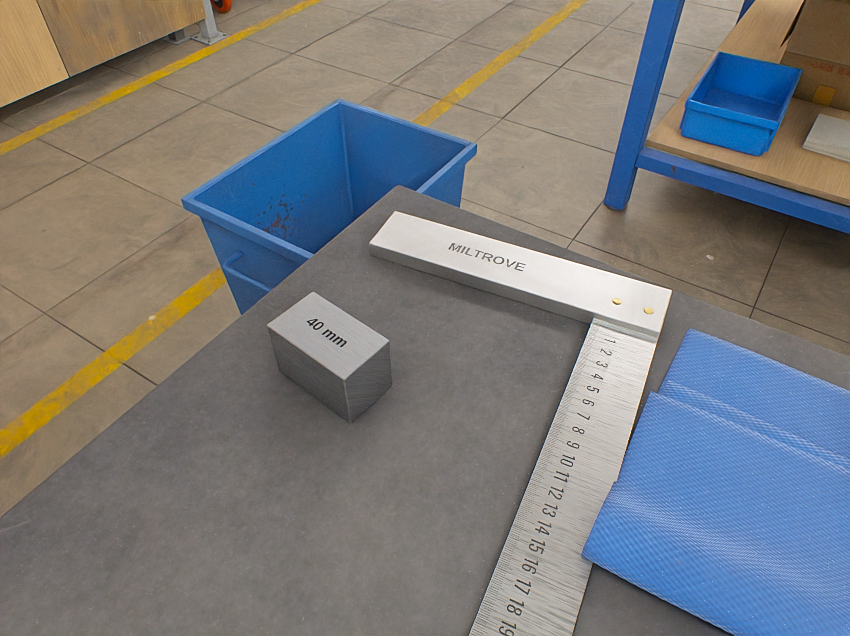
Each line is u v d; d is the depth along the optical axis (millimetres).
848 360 376
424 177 1379
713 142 1713
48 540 298
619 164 1766
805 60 1833
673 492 311
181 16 2535
